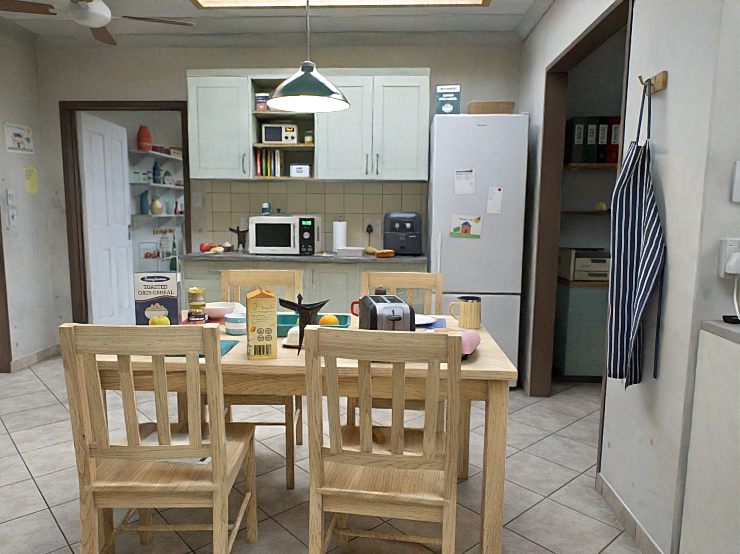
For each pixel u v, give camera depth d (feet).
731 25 5.039
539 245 11.238
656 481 6.078
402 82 12.319
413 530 6.729
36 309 13.925
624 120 7.066
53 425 9.874
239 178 12.812
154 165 20.111
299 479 7.977
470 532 6.698
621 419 7.034
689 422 5.554
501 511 5.483
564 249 12.771
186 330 4.560
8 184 12.844
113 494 4.913
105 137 15.829
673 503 5.705
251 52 13.466
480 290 11.659
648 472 6.271
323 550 5.236
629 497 6.760
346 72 12.327
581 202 13.500
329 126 12.563
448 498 4.676
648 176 6.142
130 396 4.672
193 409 4.722
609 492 7.310
